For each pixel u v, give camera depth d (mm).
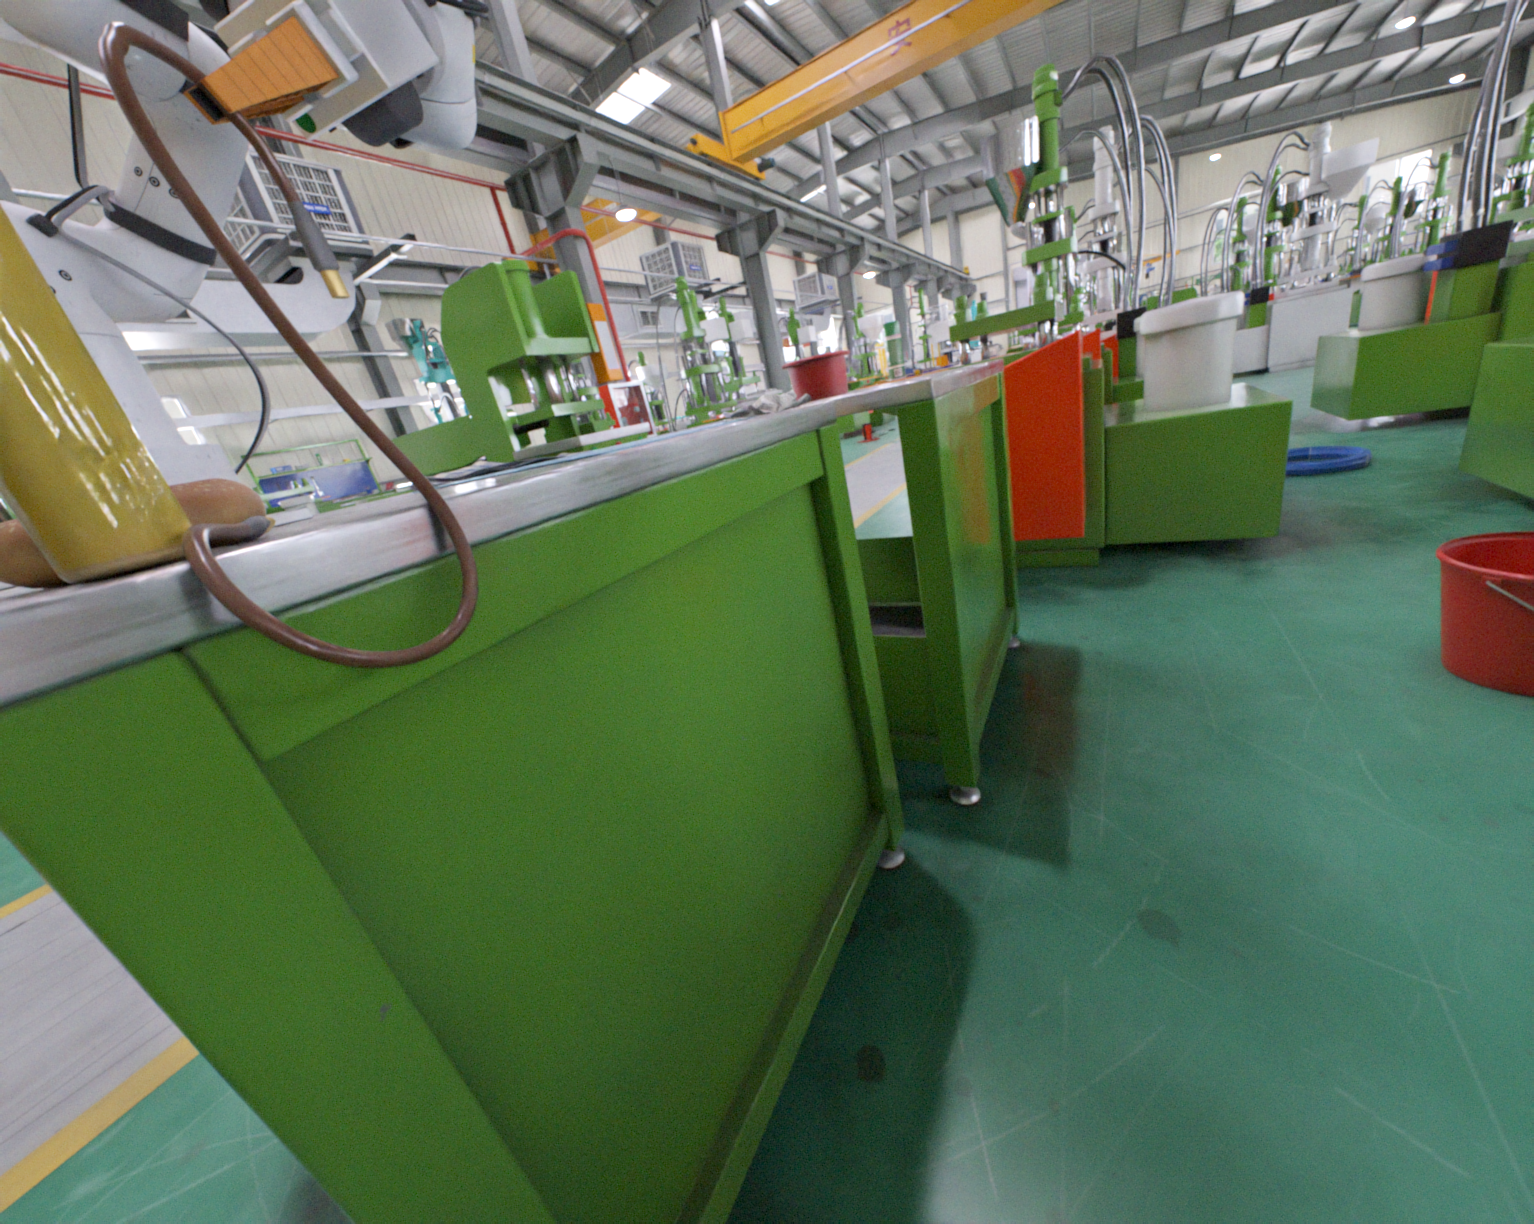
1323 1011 645
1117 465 1907
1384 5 14252
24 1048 986
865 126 17381
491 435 3828
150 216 514
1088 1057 651
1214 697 1203
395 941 297
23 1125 850
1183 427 1777
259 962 229
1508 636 1004
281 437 9566
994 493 1383
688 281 11668
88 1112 847
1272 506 1749
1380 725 1032
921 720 1056
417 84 408
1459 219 2666
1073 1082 632
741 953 579
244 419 8699
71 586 233
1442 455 2355
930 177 21869
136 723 200
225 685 224
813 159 18501
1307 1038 625
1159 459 1842
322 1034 247
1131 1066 634
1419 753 955
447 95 442
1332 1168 530
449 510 288
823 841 750
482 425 3832
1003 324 1969
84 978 1119
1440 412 3009
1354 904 748
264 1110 230
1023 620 1733
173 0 3904
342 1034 253
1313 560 1704
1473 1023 607
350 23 321
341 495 10141
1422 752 956
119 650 197
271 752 236
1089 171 23289
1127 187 3251
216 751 218
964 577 1077
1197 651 1379
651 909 465
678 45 11677
